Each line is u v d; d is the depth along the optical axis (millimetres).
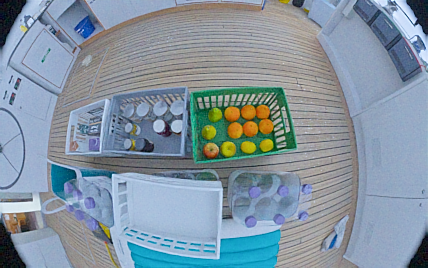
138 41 833
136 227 273
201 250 226
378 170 405
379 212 299
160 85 729
